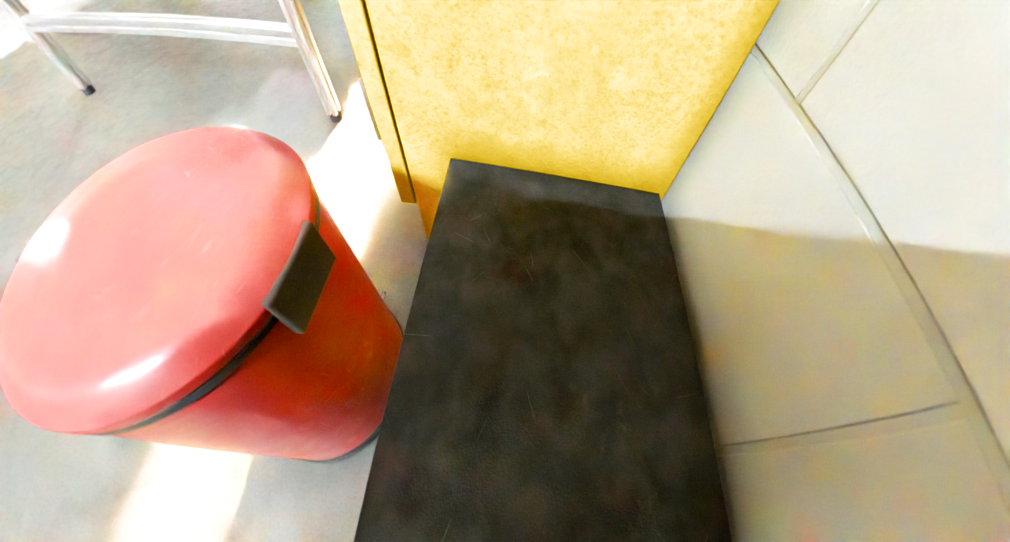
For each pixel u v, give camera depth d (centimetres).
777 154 25.7
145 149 22.2
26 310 14.9
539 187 41.9
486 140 41.2
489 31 30.7
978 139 12.4
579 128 38.6
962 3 12.9
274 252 20.6
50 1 103.9
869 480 16.2
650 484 25.8
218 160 22.0
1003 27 11.3
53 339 14.5
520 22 29.8
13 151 63.9
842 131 19.9
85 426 14.5
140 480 39.0
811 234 21.9
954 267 13.2
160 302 16.6
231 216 20.1
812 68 22.5
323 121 81.3
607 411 28.4
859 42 18.7
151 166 20.4
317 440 33.8
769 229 26.0
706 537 24.2
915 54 15.3
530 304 33.0
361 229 65.5
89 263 16.2
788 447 22.0
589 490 25.1
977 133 12.4
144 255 17.1
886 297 16.4
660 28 29.0
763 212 26.9
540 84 34.6
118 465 39.3
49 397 13.9
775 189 25.7
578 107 36.4
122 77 82.3
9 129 67.4
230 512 39.4
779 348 23.9
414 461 24.6
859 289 18.1
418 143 42.4
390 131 41.4
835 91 20.5
